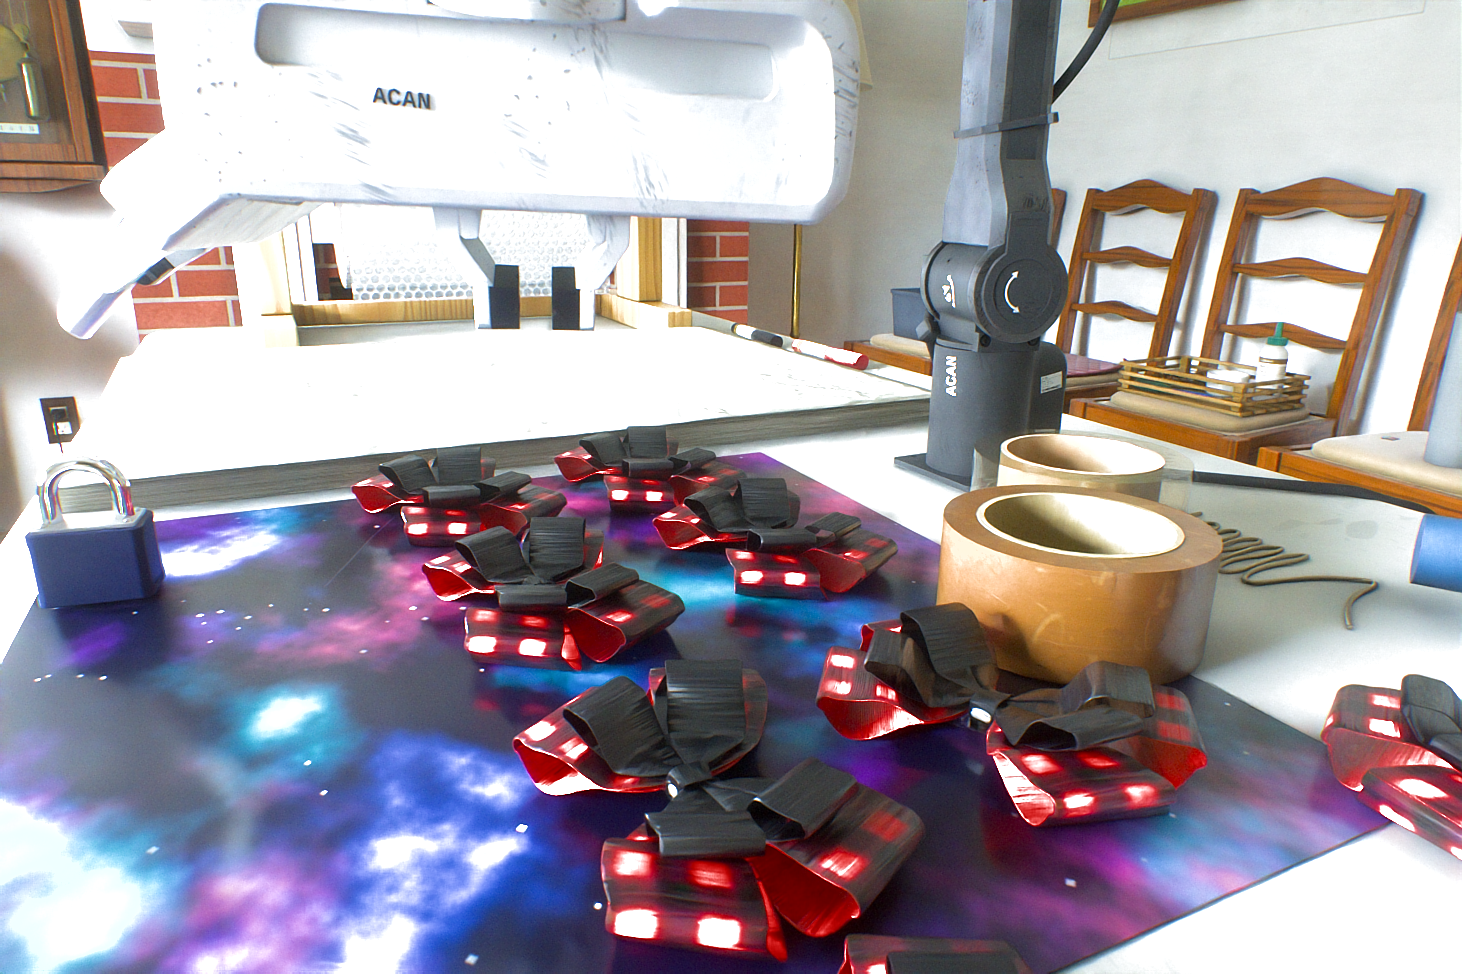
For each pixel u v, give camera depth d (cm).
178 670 36.2
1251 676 37.2
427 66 26.6
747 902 22.5
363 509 54.8
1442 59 198.4
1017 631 36.4
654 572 46.3
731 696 30.2
